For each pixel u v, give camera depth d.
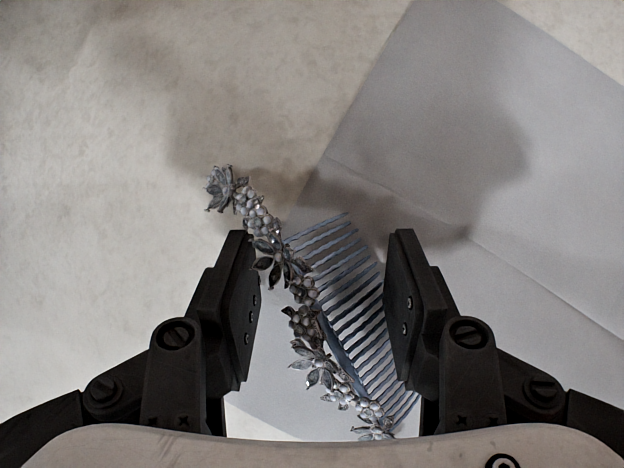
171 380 0.061
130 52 0.129
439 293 0.080
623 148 0.122
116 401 0.059
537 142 0.124
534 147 0.124
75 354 0.132
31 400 0.134
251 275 0.106
